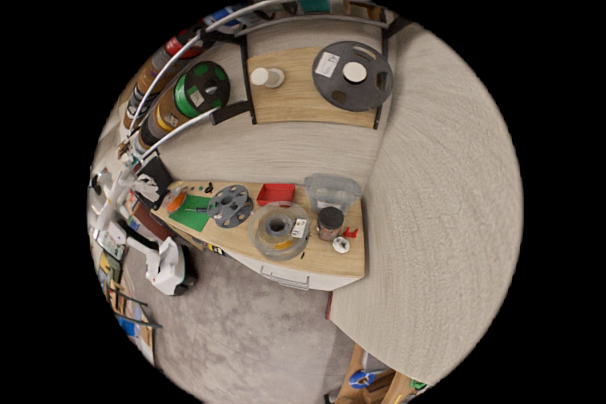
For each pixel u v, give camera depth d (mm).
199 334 578
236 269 1110
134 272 699
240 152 524
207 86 200
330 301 844
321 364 531
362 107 234
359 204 516
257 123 388
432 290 101
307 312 870
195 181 707
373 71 150
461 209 81
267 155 521
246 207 520
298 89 280
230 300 900
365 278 375
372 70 149
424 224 160
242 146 497
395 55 115
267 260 378
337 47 120
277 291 993
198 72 122
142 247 460
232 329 712
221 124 410
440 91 63
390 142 299
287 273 489
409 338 89
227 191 501
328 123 373
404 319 129
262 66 216
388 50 110
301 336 727
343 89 209
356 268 352
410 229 200
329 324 789
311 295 968
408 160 216
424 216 162
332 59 151
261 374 425
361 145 408
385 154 340
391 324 154
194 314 716
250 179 657
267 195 562
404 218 228
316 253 391
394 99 225
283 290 1000
